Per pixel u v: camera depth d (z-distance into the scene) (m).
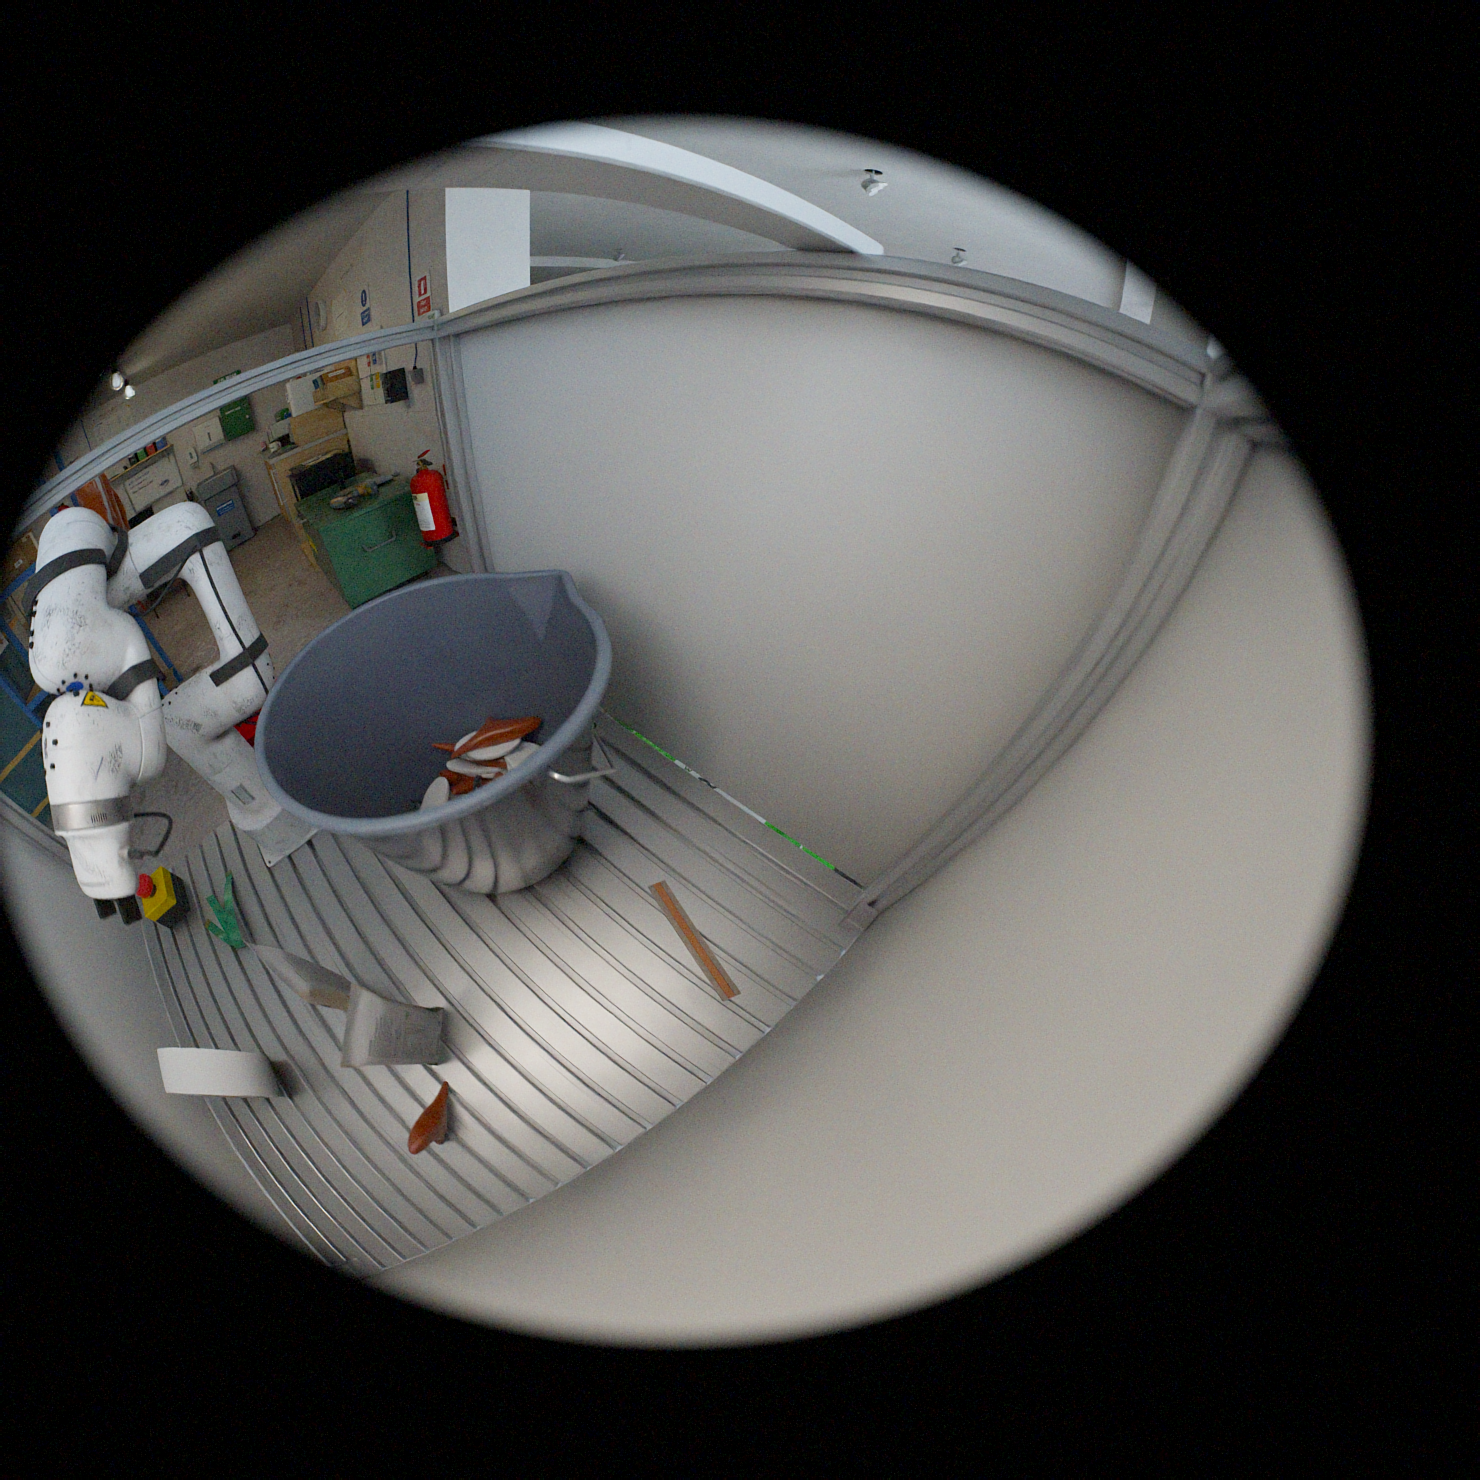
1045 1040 0.065
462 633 0.486
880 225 1.056
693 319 0.218
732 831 0.565
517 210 0.697
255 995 0.360
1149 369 0.070
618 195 0.066
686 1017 0.423
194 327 0.914
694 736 0.566
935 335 0.144
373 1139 0.267
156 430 0.175
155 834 1.132
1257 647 0.057
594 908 0.494
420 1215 0.207
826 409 0.222
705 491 0.330
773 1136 0.136
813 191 0.803
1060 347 0.100
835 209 0.972
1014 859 0.194
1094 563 0.171
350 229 0.712
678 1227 0.090
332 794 0.384
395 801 0.511
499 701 0.558
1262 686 0.052
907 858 0.384
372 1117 0.288
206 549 0.276
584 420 0.351
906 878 0.411
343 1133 0.263
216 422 2.136
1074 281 0.829
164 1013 0.283
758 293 0.176
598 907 0.496
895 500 0.238
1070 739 0.215
